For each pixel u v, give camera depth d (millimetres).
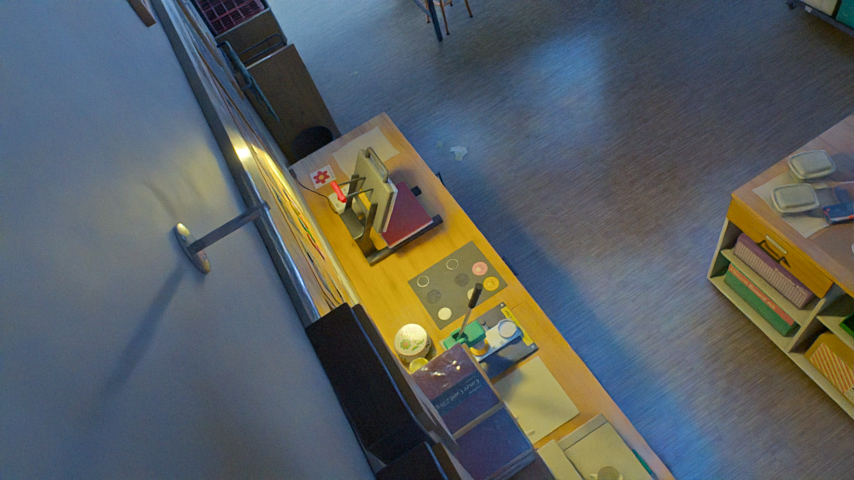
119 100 698
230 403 474
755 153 3710
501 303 2549
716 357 3103
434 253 2779
